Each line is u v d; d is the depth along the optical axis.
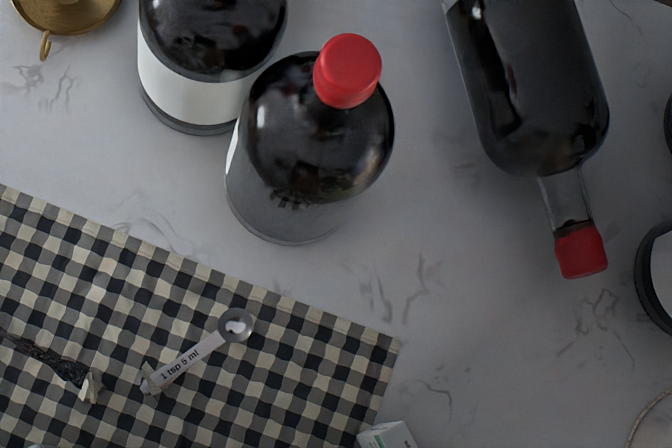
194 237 0.823
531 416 0.760
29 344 0.773
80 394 0.766
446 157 0.852
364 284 0.807
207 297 0.802
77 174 0.845
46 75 0.881
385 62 0.888
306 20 0.904
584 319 0.792
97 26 0.885
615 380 0.770
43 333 0.788
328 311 0.798
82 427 0.758
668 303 0.749
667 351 0.779
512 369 0.776
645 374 0.771
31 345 0.773
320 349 0.784
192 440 0.755
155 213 0.831
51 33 0.882
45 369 0.776
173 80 0.755
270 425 0.759
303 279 0.809
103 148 0.854
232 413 0.763
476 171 0.846
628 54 0.892
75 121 0.864
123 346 0.785
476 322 0.793
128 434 0.756
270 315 0.796
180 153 0.853
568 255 0.750
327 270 0.812
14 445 0.751
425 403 0.766
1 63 0.886
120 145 0.856
